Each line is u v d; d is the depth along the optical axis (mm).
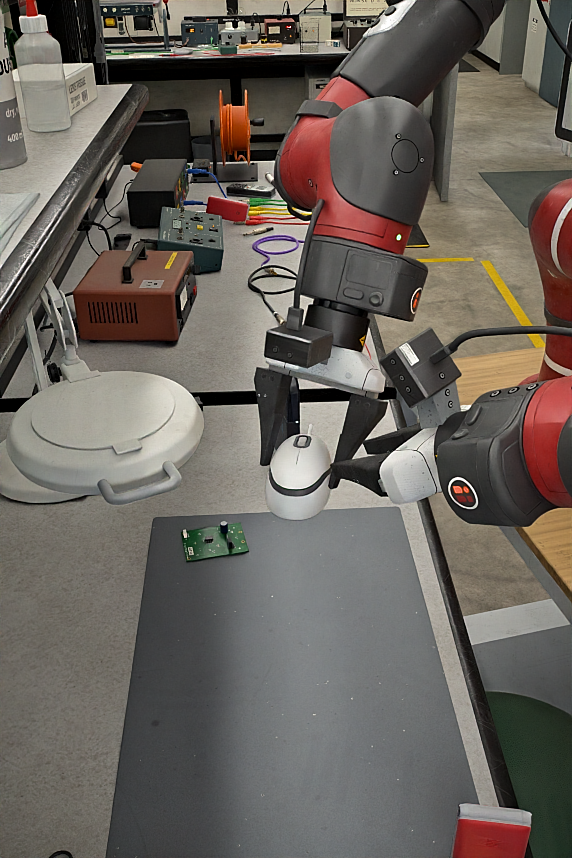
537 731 1131
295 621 953
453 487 527
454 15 823
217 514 1126
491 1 839
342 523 1104
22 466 748
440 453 535
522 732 1129
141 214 2131
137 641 932
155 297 1518
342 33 5191
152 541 1080
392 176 678
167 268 1611
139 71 5223
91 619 965
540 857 981
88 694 872
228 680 882
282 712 845
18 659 915
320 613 964
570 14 6687
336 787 772
